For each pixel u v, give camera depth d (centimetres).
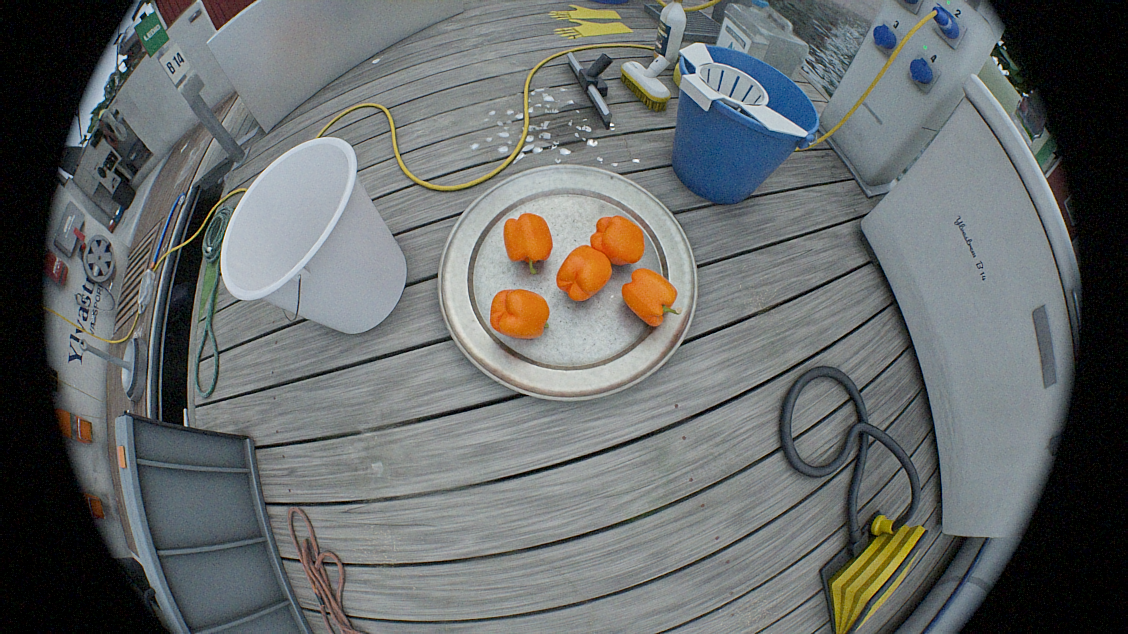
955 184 29.1
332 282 38.9
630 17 104.7
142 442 17.3
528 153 72.2
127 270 65.8
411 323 56.2
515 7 109.2
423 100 81.4
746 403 50.2
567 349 54.2
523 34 96.2
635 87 78.2
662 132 74.0
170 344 97.1
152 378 49.8
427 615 36.0
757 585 37.0
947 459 34.1
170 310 92.4
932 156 32.9
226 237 33.7
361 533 41.5
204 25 57.6
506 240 54.7
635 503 44.9
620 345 54.3
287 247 48.4
